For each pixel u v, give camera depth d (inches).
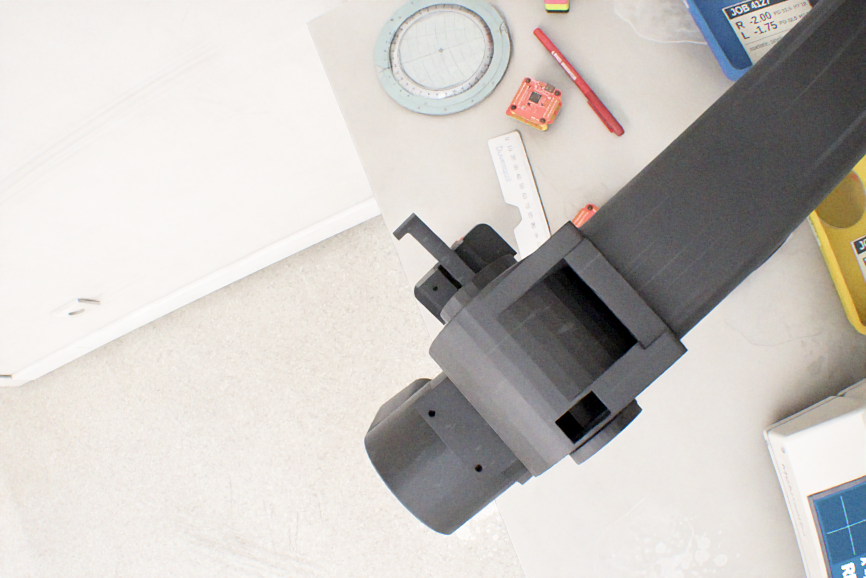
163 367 71.08
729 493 25.21
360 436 65.57
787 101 9.12
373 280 66.53
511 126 28.43
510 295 9.74
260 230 60.91
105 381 72.72
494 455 11.95
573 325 9.71
